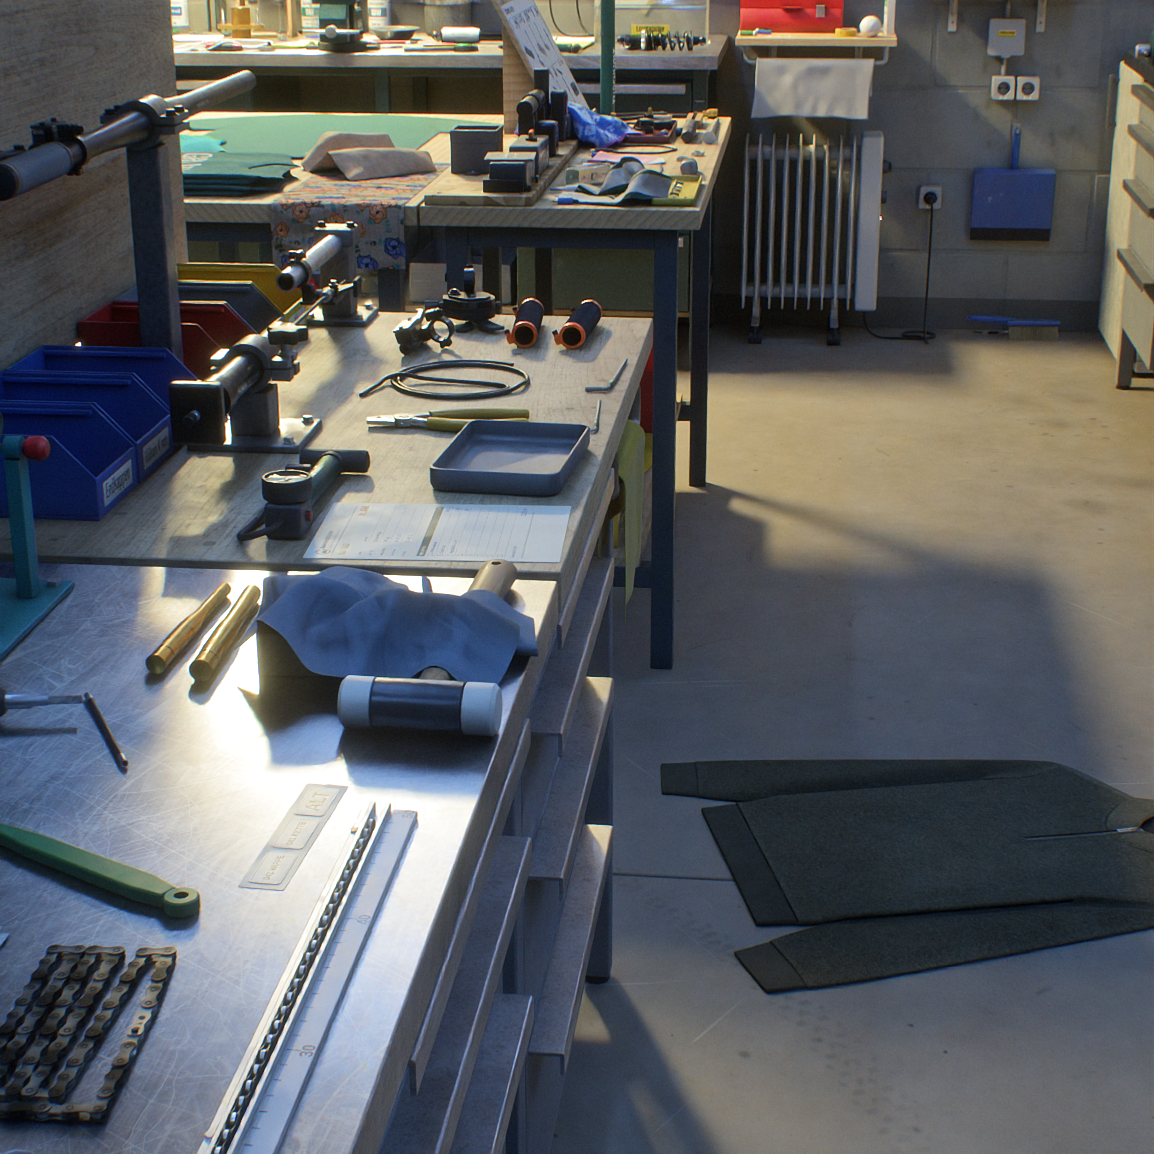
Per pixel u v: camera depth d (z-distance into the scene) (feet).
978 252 20.772
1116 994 8.891
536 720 5.886
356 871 3.716
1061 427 17.508
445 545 5.527
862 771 10.907
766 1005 8.820
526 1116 6.200
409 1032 3.387
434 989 3.879
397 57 18.578
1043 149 20.349
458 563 5.395
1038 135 20.310
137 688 4.604
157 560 5.451
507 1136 6.055
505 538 5.580
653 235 11.532
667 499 12.048
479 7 20.526
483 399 6.989
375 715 4.321
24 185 5.484
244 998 3.363
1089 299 20.795
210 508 5.852
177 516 5.784
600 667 8.470
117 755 4.233
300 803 4.042
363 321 8.038
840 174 19.889
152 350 6.672
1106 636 12.898
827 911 9.525
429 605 4.665
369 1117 3.081
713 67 18.281
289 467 6.005
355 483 6.075
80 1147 2.980
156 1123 3.035
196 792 4.096
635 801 10.705
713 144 13.833
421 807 4.028
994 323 20.990
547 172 12.296
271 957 3.487
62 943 3.534
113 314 7.367
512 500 5.911
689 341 19.300
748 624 13.124
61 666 4.729
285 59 18.703
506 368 7.365
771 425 17.609
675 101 18.565
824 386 18.866
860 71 19.212
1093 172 20.374
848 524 15.041
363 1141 3.043
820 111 19.377
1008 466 16.421
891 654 12.628
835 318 20.535
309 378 7.275
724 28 20.317
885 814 10.472
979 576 13.963
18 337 6.542
